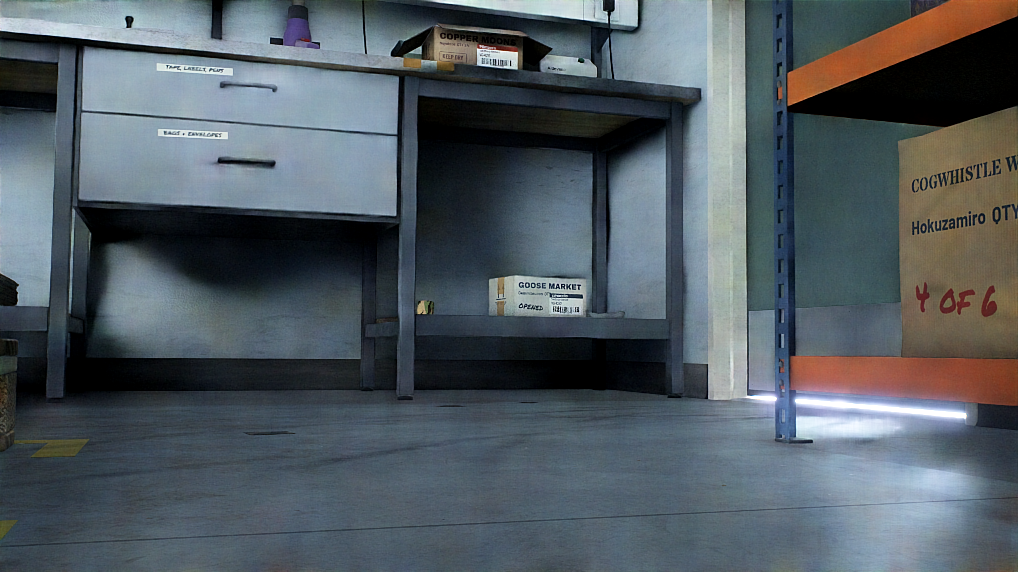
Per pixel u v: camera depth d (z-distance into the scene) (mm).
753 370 2824
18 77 2763
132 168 2464
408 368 2662
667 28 3172
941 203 1308
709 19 2915
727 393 2848
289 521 793
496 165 3460
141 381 3054
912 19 1276
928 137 1336
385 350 3302
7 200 2968
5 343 1256
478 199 3432
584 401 2673
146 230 2917
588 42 3596
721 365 2847
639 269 3314
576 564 644
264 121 2572
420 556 665
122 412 2065
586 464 1206
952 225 1287
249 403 2434
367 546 696
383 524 784
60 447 1344
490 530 762
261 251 3193
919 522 816
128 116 2468
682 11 3080
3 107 2901
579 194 3553
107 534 732
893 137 2301
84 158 2431
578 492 969
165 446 1376
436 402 2557
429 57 2793
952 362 1194
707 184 2905
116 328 3044
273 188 2570
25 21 2365
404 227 2679
